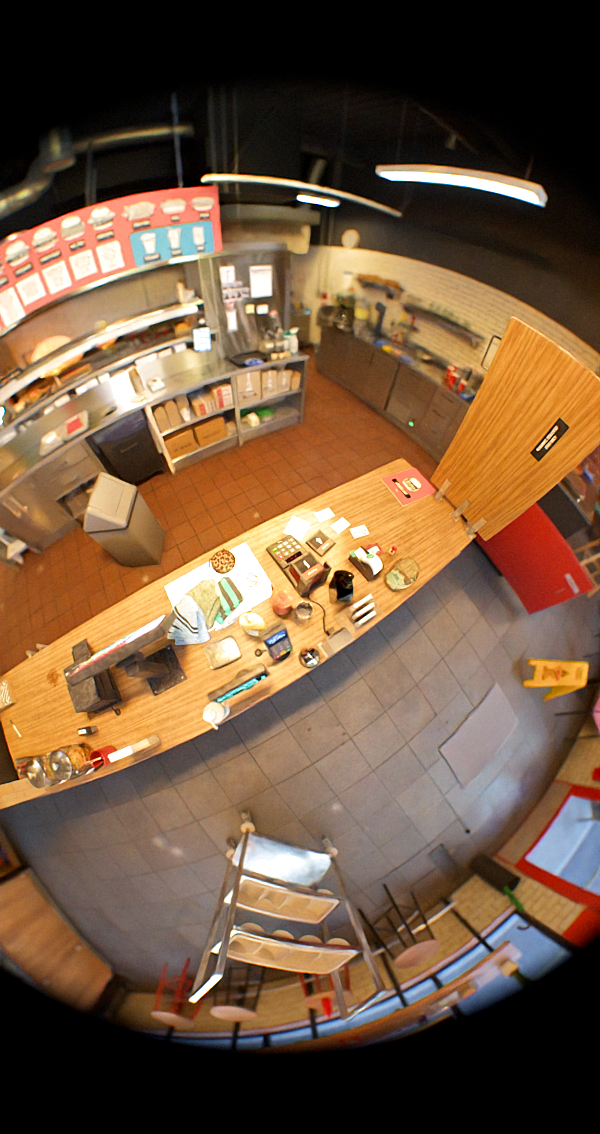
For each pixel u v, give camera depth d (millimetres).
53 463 1554
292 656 931
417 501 1262
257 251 1174
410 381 2333
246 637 960
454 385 2063
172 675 879
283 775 1412
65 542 2169
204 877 983
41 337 1951
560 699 1466
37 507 1720
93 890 719
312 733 1546
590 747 980
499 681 1631
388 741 1501
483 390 666
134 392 1767
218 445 2582
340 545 1135
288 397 2767
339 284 2574
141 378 1750
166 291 2519
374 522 1193
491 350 1665
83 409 1636
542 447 574
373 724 1562
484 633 1824
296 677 898
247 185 726
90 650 905
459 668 1708
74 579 1994
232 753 1475
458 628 1854
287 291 1631
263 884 642
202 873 1001
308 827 1225
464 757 1379
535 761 1242
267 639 735
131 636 711
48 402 1487
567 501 1154
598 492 1941
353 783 1373
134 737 769
